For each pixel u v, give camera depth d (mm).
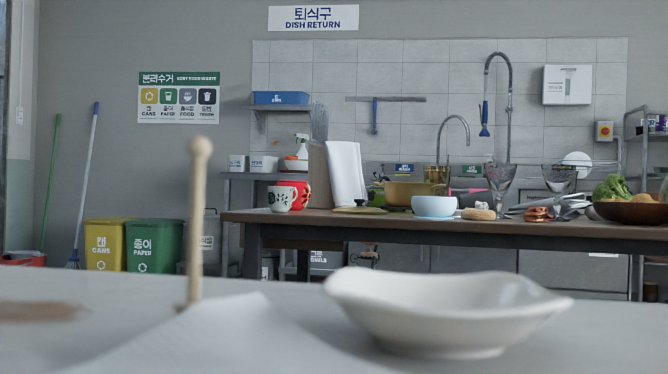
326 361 329
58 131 5289
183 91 5097
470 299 444
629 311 520
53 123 5297
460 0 4730
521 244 1803
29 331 392
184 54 5100
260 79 4983
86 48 5247
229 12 5037
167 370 303
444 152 4739
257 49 4988
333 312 478
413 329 345
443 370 337
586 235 1723
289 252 4949
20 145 5147
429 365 345
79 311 454
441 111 4743
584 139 4569
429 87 4759
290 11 4947
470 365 348
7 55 4996
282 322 360
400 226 1809
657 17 4496
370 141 4834
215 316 345
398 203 2201
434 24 4762
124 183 5186
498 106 4673
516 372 337
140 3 5166
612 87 4538
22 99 5153
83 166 5249
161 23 5135
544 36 4627
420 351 364
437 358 360
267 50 4974
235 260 5023
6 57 4986
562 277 3993
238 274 4629
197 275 352
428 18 4770
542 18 4629
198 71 5080
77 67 5261
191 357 315
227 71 5038
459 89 4721
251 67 5005
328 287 397
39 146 5318
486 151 4687
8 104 5014
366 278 450
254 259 1927
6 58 4987
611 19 4548
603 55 4549
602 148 4548
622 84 4526
